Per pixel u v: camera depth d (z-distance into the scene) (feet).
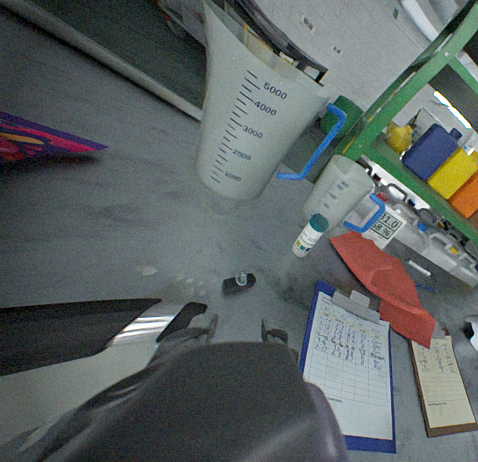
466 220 2.778
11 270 0.580
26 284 0.572
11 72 0.934
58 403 0.497
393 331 1.373
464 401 1.227
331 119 11.227
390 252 2.096
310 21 9.825
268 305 0.906
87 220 0.683
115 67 1.197
